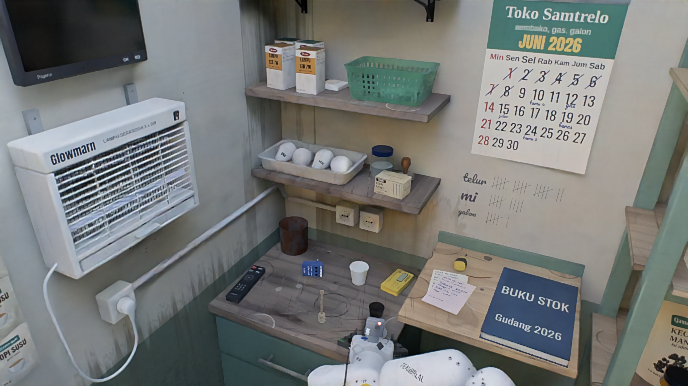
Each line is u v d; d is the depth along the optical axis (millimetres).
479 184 1396
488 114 1299
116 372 1083
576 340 1138
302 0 1402
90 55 871
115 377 1162
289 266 1613
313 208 1711
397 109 1188
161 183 1055
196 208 1307
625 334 972
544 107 1229
